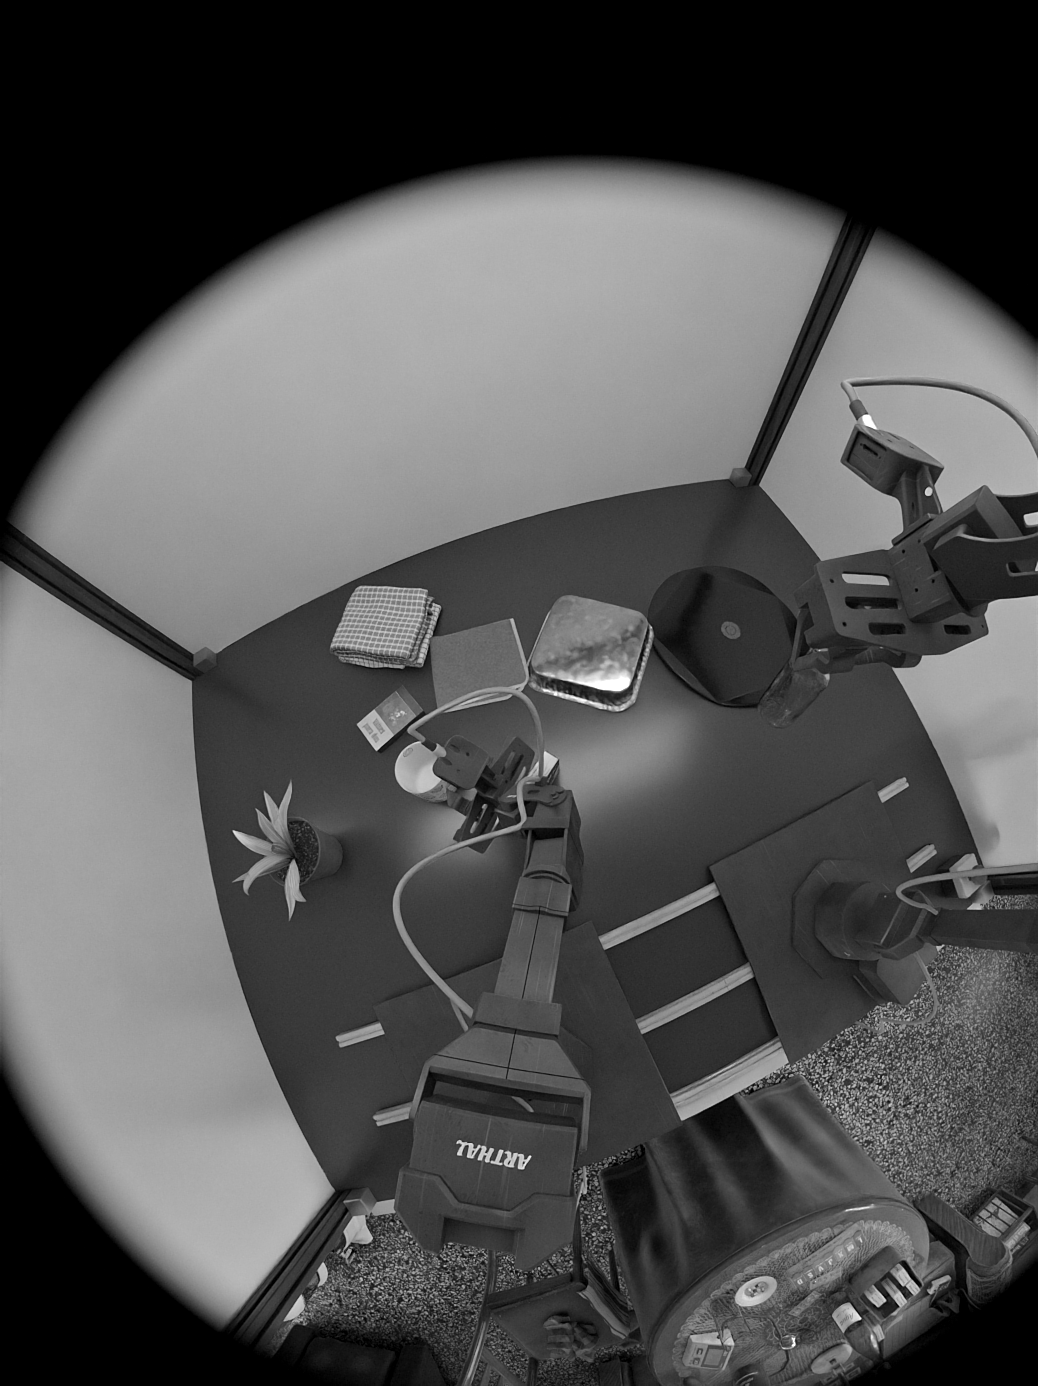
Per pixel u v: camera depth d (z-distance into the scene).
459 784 0.395
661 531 0.772
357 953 0.577
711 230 0.265
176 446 0.301
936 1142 1.290
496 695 0.671
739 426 0.671
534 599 0.718
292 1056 0.530
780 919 0.593
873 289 0.303
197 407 0.275
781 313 0.411
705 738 0.676
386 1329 0.979
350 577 0.706
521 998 0.244
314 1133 0.502
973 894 0.629
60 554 0.290
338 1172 0.489
